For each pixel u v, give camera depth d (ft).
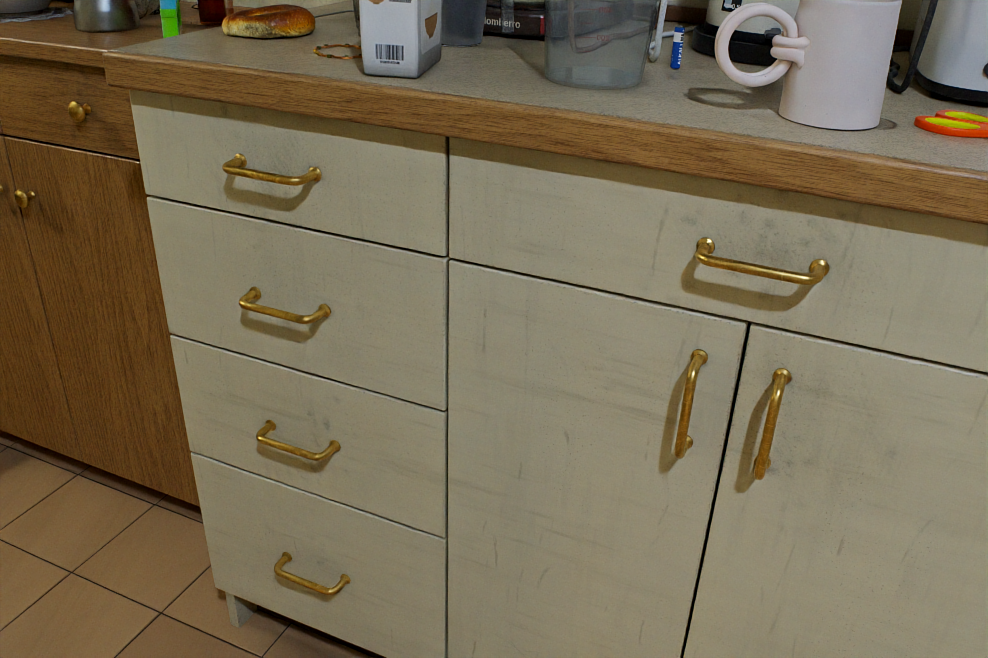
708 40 3.156
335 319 3.109
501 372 2.902
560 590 3.237
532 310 2.743
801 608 2.814
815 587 2.755
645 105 2.449
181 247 3.279
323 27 3.485
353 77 2.656
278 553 3.877
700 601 2.979
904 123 2.388
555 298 2.689
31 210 4.390
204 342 3.463
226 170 2.865
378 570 3.632
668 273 2.494
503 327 2.818
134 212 4.074
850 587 2.700
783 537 2.723
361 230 2.886
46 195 4.290
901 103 2.615
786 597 2.820
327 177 2.849
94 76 3.804
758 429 2.593
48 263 4.520
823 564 2.705
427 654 3.748
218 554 4.084
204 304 3.363
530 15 3.289
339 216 2.899
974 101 2.611
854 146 2.149
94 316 4.548
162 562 4.823
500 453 3.062
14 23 4.233
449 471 3.204
